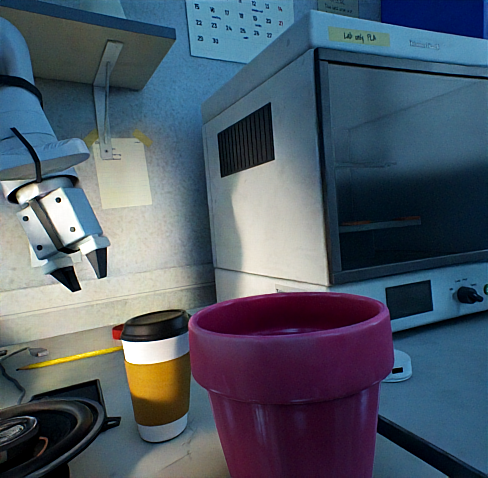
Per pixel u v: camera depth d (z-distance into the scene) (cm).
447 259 62.6
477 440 34.4
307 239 56.3
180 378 36.9
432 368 49.0
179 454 34.9
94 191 84.6
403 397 42.0
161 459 34.5
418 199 87.1
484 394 42.1
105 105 79.8
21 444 27.9
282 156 60.2
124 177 87.4
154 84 91.0
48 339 77.5
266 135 63.5
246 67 67.8
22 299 76.3
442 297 63.7
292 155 57.9
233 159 74.7
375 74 65.0
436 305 63.0
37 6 58.4
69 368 59.6
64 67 76.1
